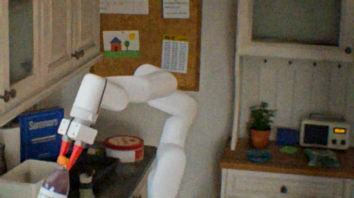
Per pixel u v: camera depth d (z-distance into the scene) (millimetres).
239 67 3708
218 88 3993
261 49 3586
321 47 3500
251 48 3599
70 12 3159
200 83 4015
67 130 2123
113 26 4074
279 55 3567
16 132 3127
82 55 3266
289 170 3500
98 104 2126
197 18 3923
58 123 3465
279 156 3683
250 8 3559
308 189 3518
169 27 3985
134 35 4050
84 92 2121
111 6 4051
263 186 3581
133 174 3275
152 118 4138
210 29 3934
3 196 2776
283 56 3562
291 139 3851
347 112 3805
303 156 3680
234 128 3822
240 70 3788
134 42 4059
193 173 4141
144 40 4041
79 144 2095
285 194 3562
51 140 3460
